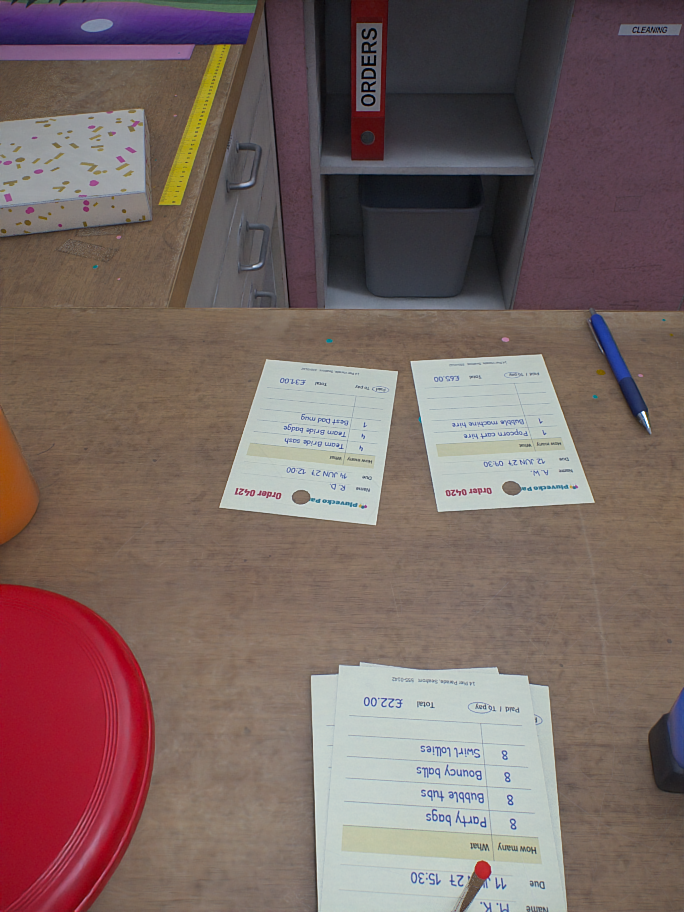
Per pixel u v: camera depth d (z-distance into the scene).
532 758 0.372
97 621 0.419
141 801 0.365
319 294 1.827
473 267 2.019
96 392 0.566
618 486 0.501
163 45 1.008
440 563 0.462
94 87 0.923
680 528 0.477
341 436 0.532
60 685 0.391
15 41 1.020
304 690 0.409
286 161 1.547
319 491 0.500
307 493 0.499
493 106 1.769
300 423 0.541
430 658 0.421
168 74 0.946
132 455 0.523
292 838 0.360
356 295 1.944
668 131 1.480
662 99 1.433
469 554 0.466
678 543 0.470
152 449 0.527
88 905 0.339
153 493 0.501
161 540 0.476
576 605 0.442
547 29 1.487
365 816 0.347
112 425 0.543
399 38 1.728
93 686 0.390
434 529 0.479
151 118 0.865
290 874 0.350
